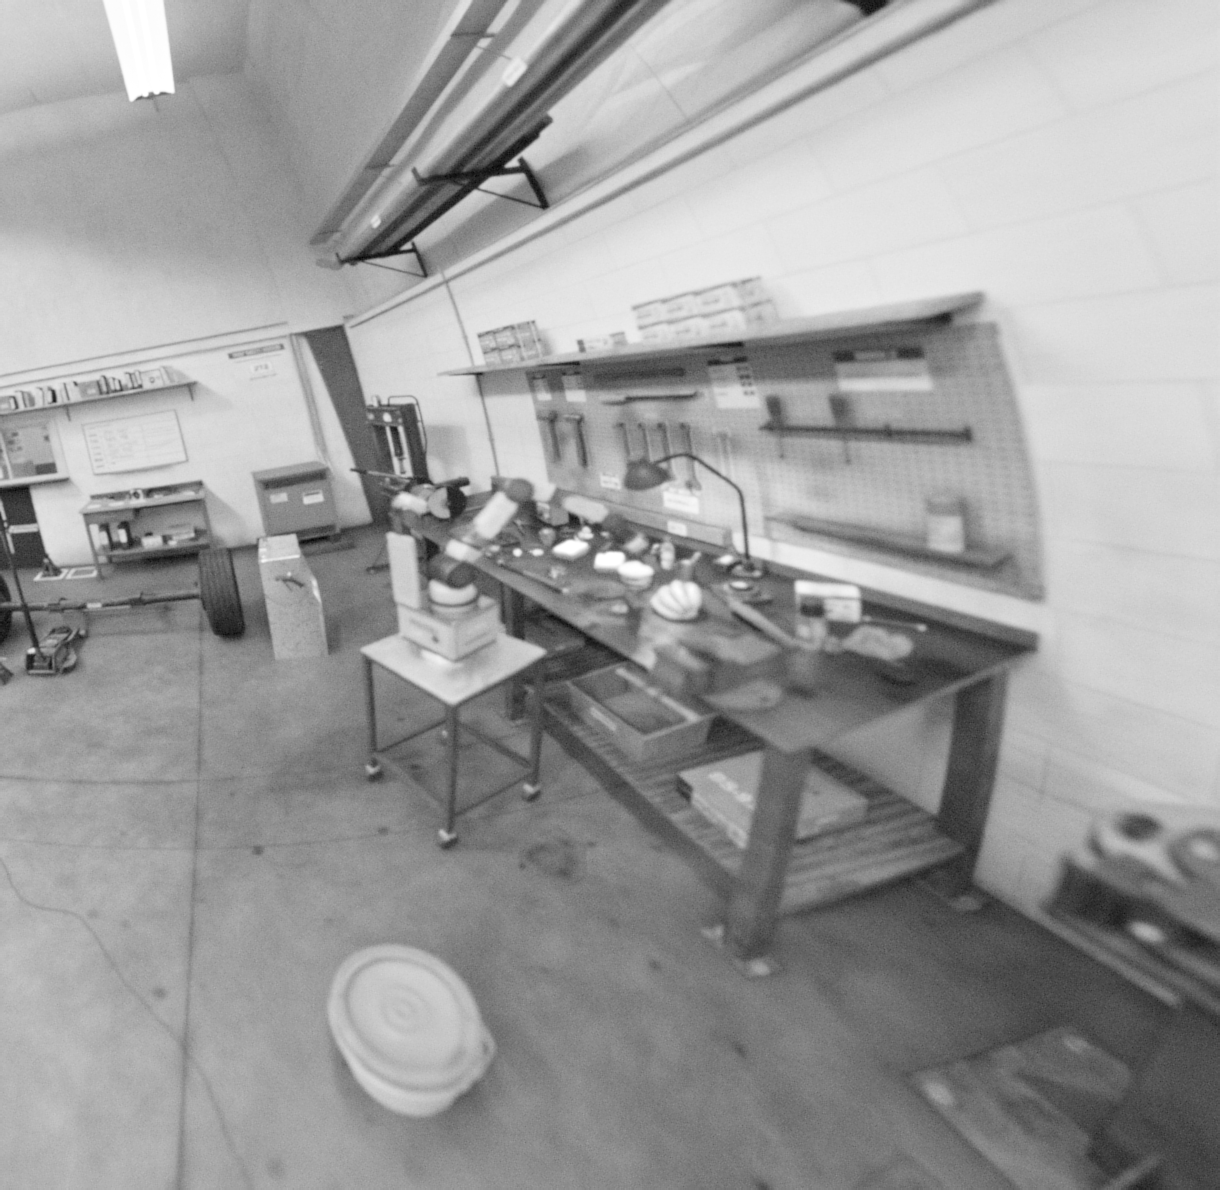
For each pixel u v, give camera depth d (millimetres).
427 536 2099
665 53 859
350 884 829
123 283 5468
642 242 1162
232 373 5133
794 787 328
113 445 5319
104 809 1409
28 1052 452
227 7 4085
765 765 383
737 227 803
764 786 369
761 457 827
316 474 4269
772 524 782
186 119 5493
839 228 541
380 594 2950
